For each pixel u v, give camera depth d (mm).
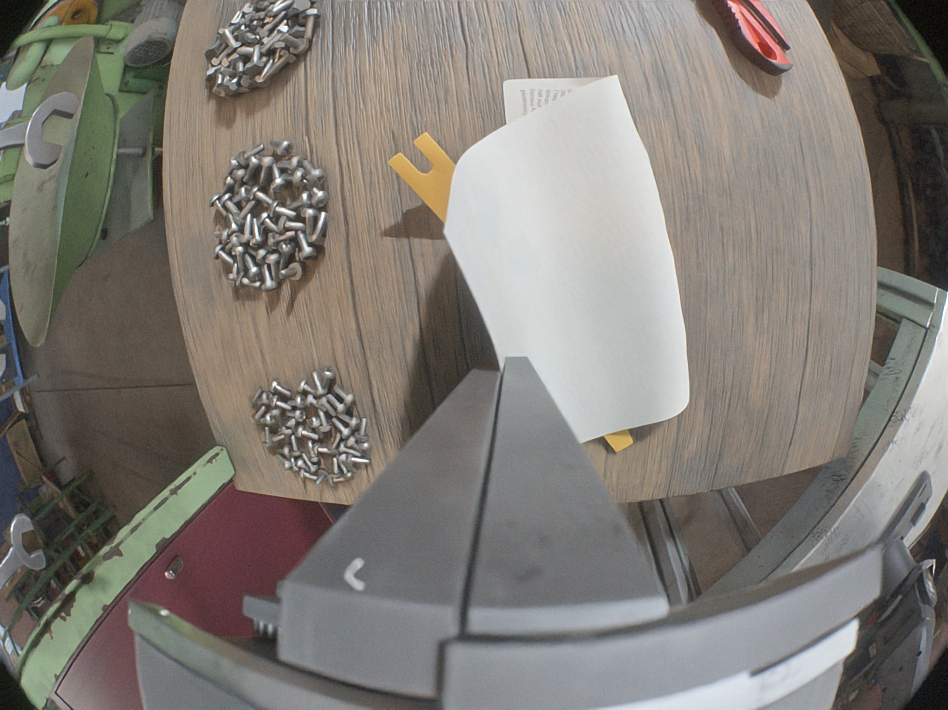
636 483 201
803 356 161
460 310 184
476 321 185
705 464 191
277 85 156
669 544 347
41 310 397
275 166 166
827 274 143
